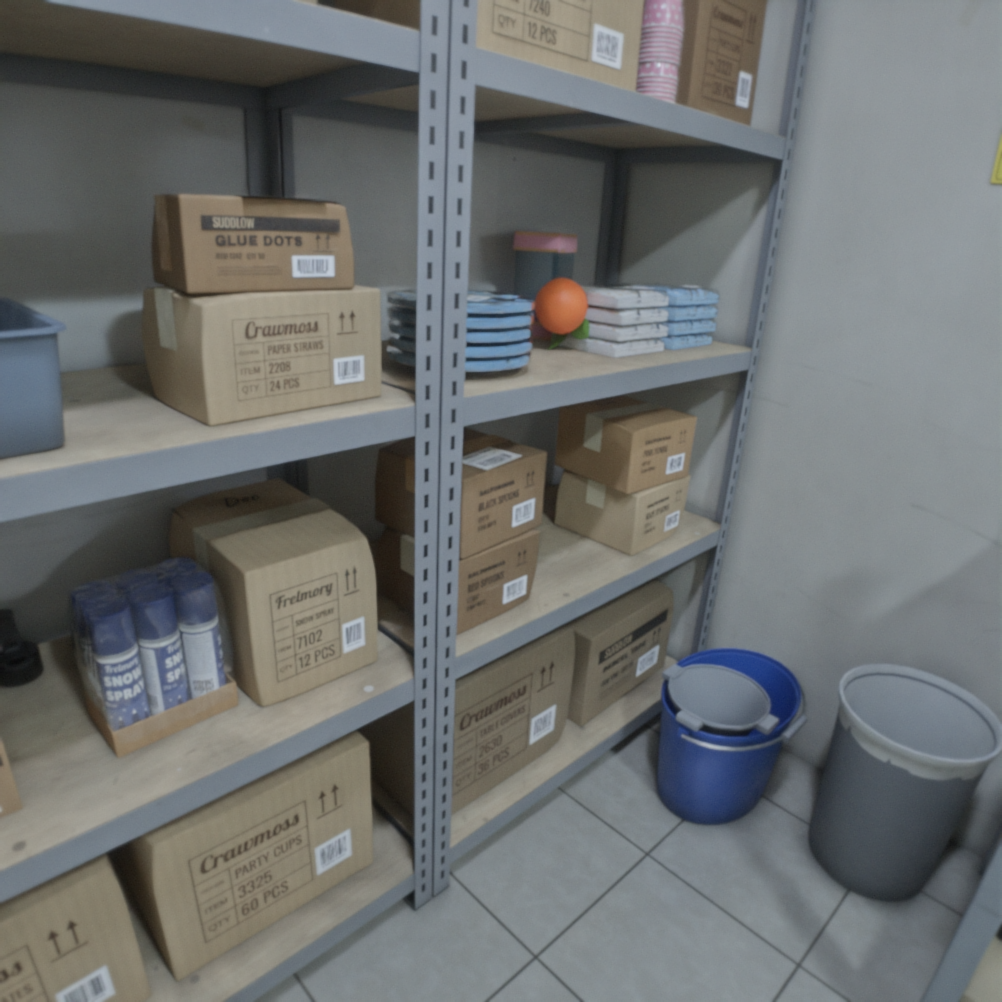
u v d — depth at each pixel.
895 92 1.212
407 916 1.232
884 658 1.465
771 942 1.209
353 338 0.861
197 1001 0.972
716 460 1.662
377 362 0.900
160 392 0.842
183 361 0.766
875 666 1.385
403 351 1.091
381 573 1.263
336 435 0.825
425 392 0.896
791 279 1.434
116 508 1.103
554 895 1.289
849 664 1.526
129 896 1.123
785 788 1.571
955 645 1.352
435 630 1.057
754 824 1.468
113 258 0.990
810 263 1.398
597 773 1.596
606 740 1.566
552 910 1.259
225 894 1.008
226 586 0.938
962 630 1.337
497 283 1.523
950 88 1.149
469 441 1.239
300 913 1.120
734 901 1.289
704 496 1.708
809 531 1.529
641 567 1.438
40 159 0.890
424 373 0.886
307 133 1.132
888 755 1.184
